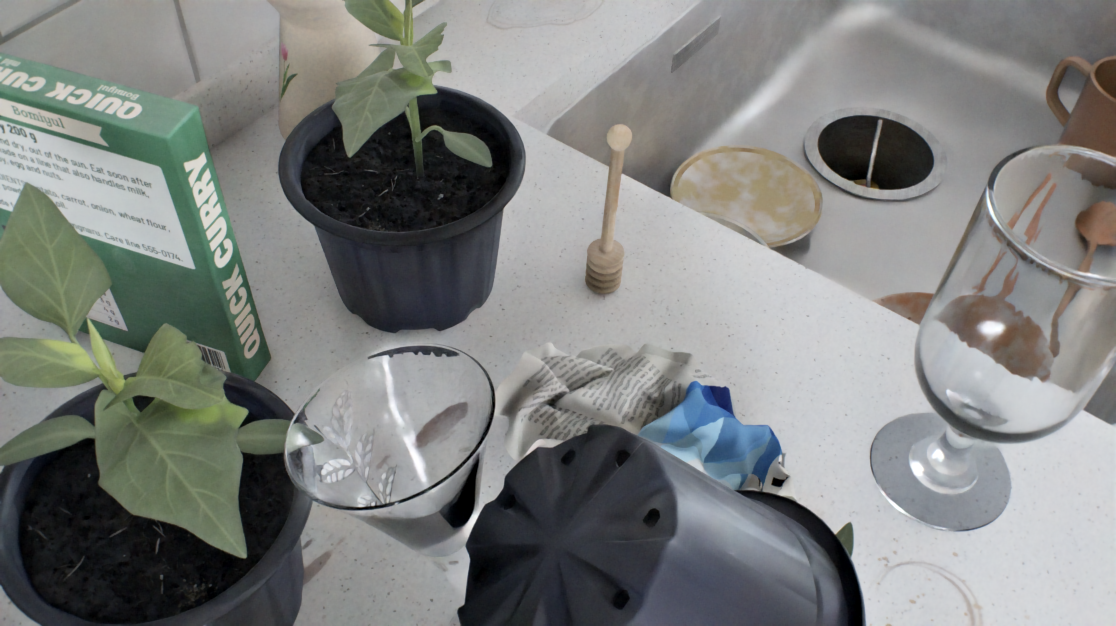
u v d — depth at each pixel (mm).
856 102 1021
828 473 509
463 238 501
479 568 352
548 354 534
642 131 854
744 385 542
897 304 783
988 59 1049
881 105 1020
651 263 597
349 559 472
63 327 353
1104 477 511
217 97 629
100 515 398
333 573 467
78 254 359
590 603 306
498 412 518
